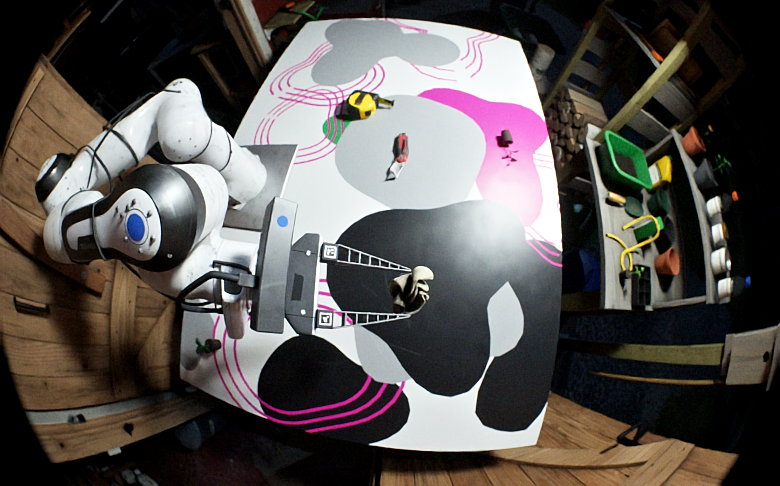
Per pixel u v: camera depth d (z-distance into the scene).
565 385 1.342
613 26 0.580
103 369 0.375
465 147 0.709
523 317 0.594
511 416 0.532
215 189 0.236
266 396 0.548
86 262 0.173
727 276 0.289
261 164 0.677
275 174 0.678
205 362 0.562
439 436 0.526
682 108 0.405
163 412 0.609
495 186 0.679
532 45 1.461
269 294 0.199
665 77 0.356
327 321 0.322
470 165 0.694
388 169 0.690
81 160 0.179
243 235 0.650
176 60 2.378
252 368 0.565
